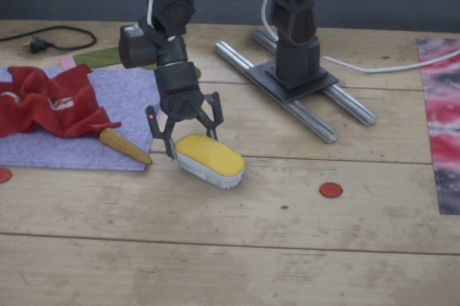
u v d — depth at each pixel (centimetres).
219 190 163.9
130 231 155.9
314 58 185.0
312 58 184.7
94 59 196.7
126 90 187.2
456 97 185.2
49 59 197.5
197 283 146.6
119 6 226.0
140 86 188.3
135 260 150.6
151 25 162.6
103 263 150.1
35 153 171.7
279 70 184.1
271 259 150.6
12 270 148.8
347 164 169.2
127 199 162.2
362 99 185.0
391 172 167.4
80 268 149.2
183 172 167.8
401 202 161.0
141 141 174.2
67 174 167.6
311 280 146.9
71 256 151.4
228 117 180.6
